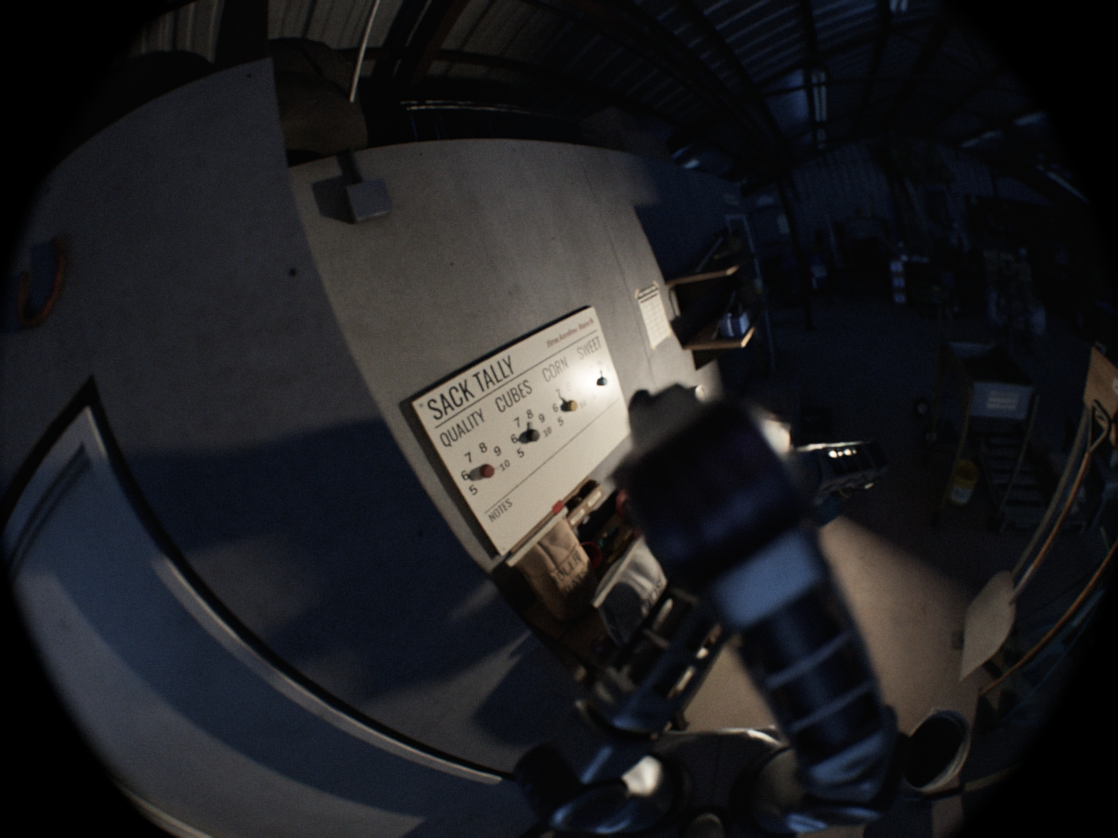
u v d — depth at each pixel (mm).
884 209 5037
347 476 370
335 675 327
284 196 265
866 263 6183
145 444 173
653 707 288
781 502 157
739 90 2249
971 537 878
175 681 149
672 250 1727
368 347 719
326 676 317
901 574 1098
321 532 343
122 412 145
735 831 181
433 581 455
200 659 204
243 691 244
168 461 198
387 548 407
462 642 488
